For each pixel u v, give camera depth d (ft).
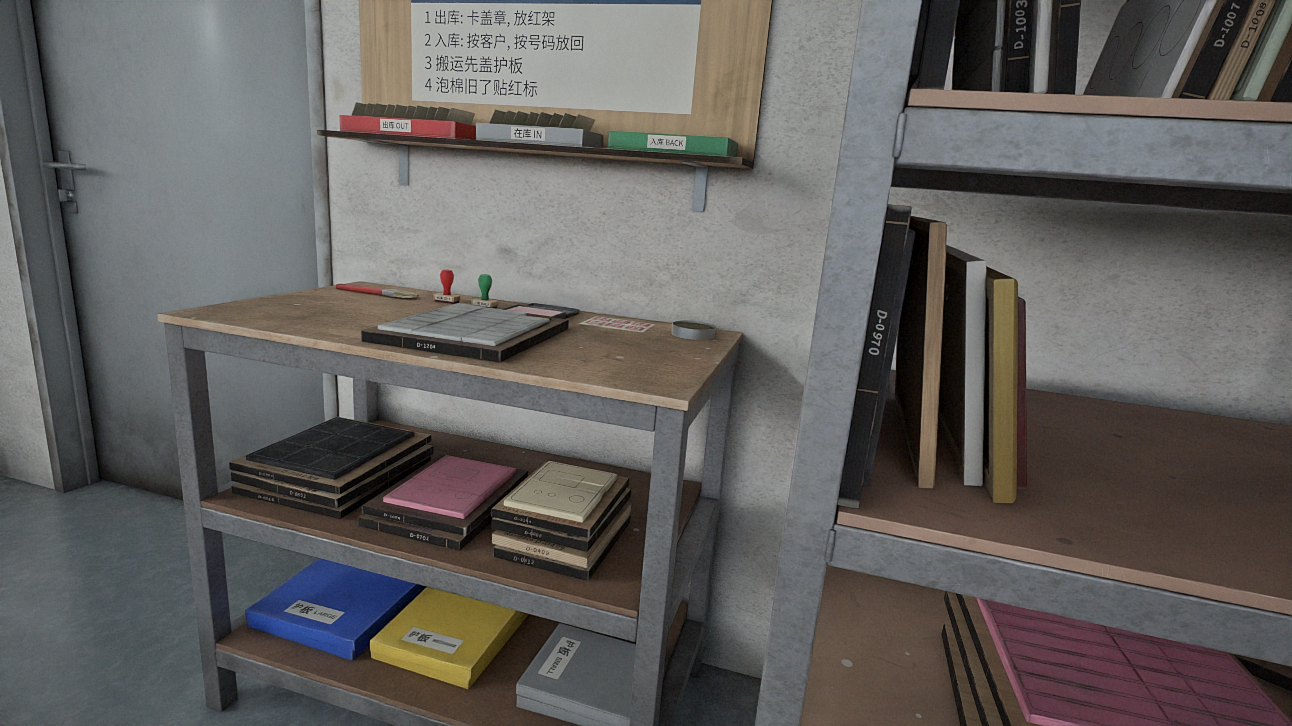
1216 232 3.575
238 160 5.679
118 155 6.045
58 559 5.744
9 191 6.071
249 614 4.275
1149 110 1.417
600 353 3.561
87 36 5.840
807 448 1.797
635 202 4.448
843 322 1.695
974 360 1.965
